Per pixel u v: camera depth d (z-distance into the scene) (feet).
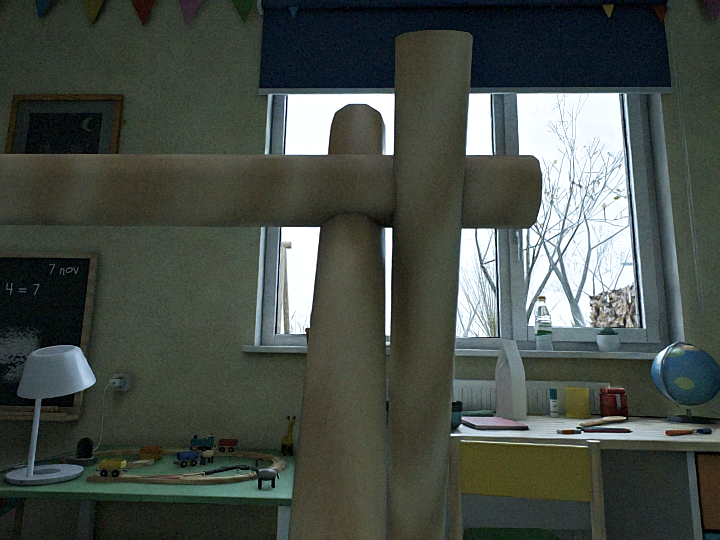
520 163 0.547
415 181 0.516
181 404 6.512
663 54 7.071
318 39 7.329
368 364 0.457
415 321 0.554
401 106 0.509
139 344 6.674
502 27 7.253
